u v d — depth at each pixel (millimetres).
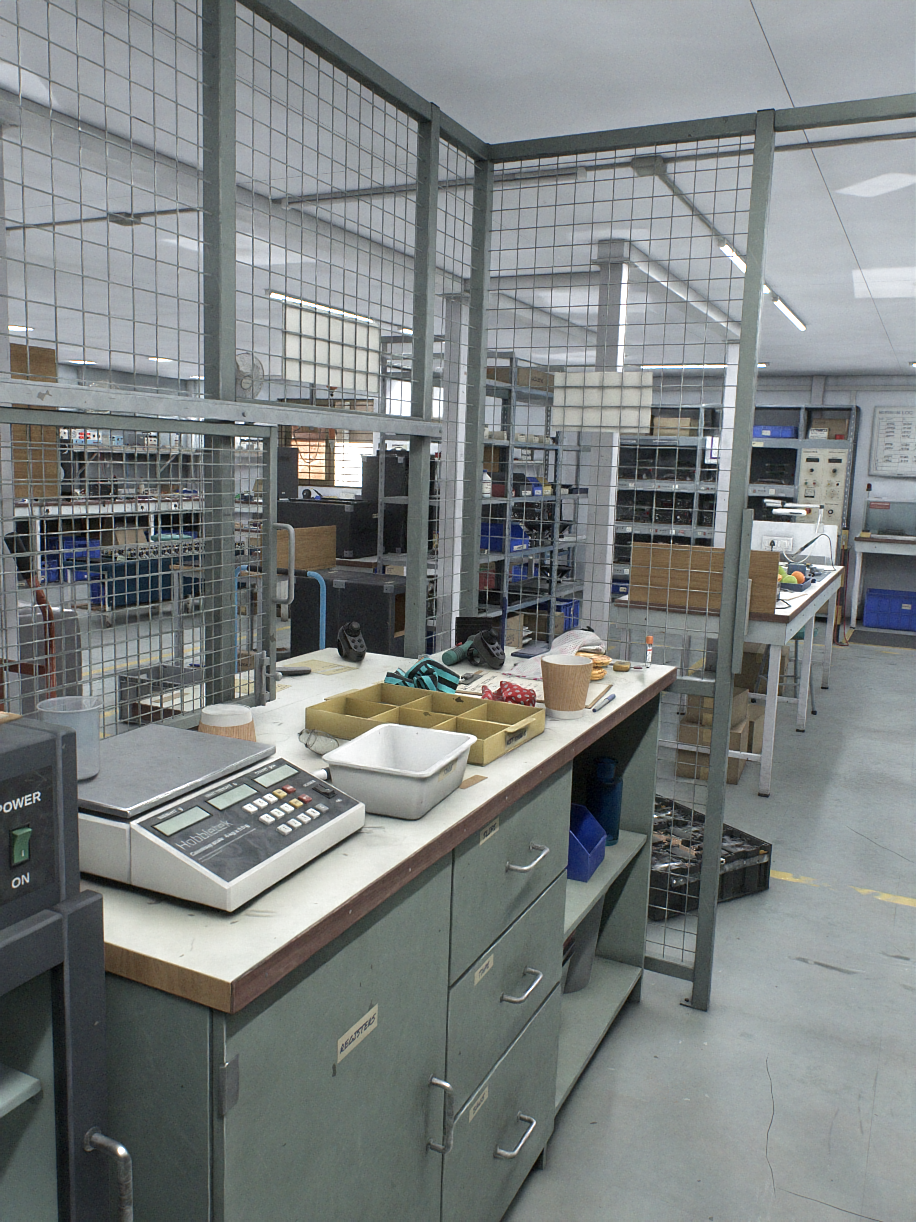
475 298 2583
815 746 5014
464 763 1477
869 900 3225
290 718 1843
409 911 1270
